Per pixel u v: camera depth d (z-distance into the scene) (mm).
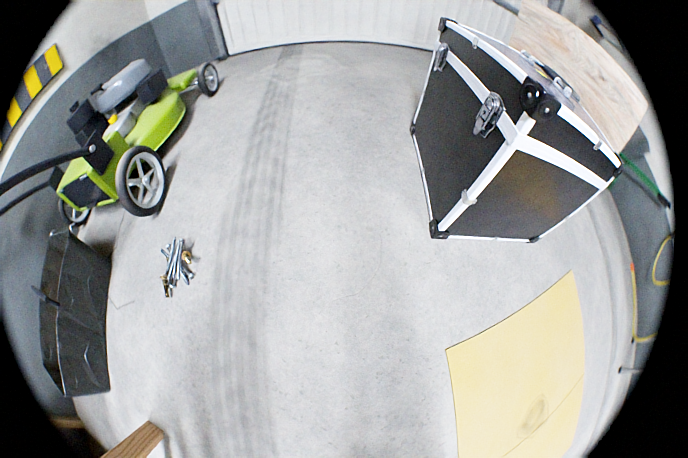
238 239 451
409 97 713
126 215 488
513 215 327
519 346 313
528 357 295
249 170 540
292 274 417
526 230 374
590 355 220
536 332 320
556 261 402
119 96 358
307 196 499
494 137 221
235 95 745
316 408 298
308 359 343
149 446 139
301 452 247
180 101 594
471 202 306
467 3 650
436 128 418
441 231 410
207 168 552
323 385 320
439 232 412
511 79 157
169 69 963
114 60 444
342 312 383
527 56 203
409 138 594
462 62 260
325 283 409
